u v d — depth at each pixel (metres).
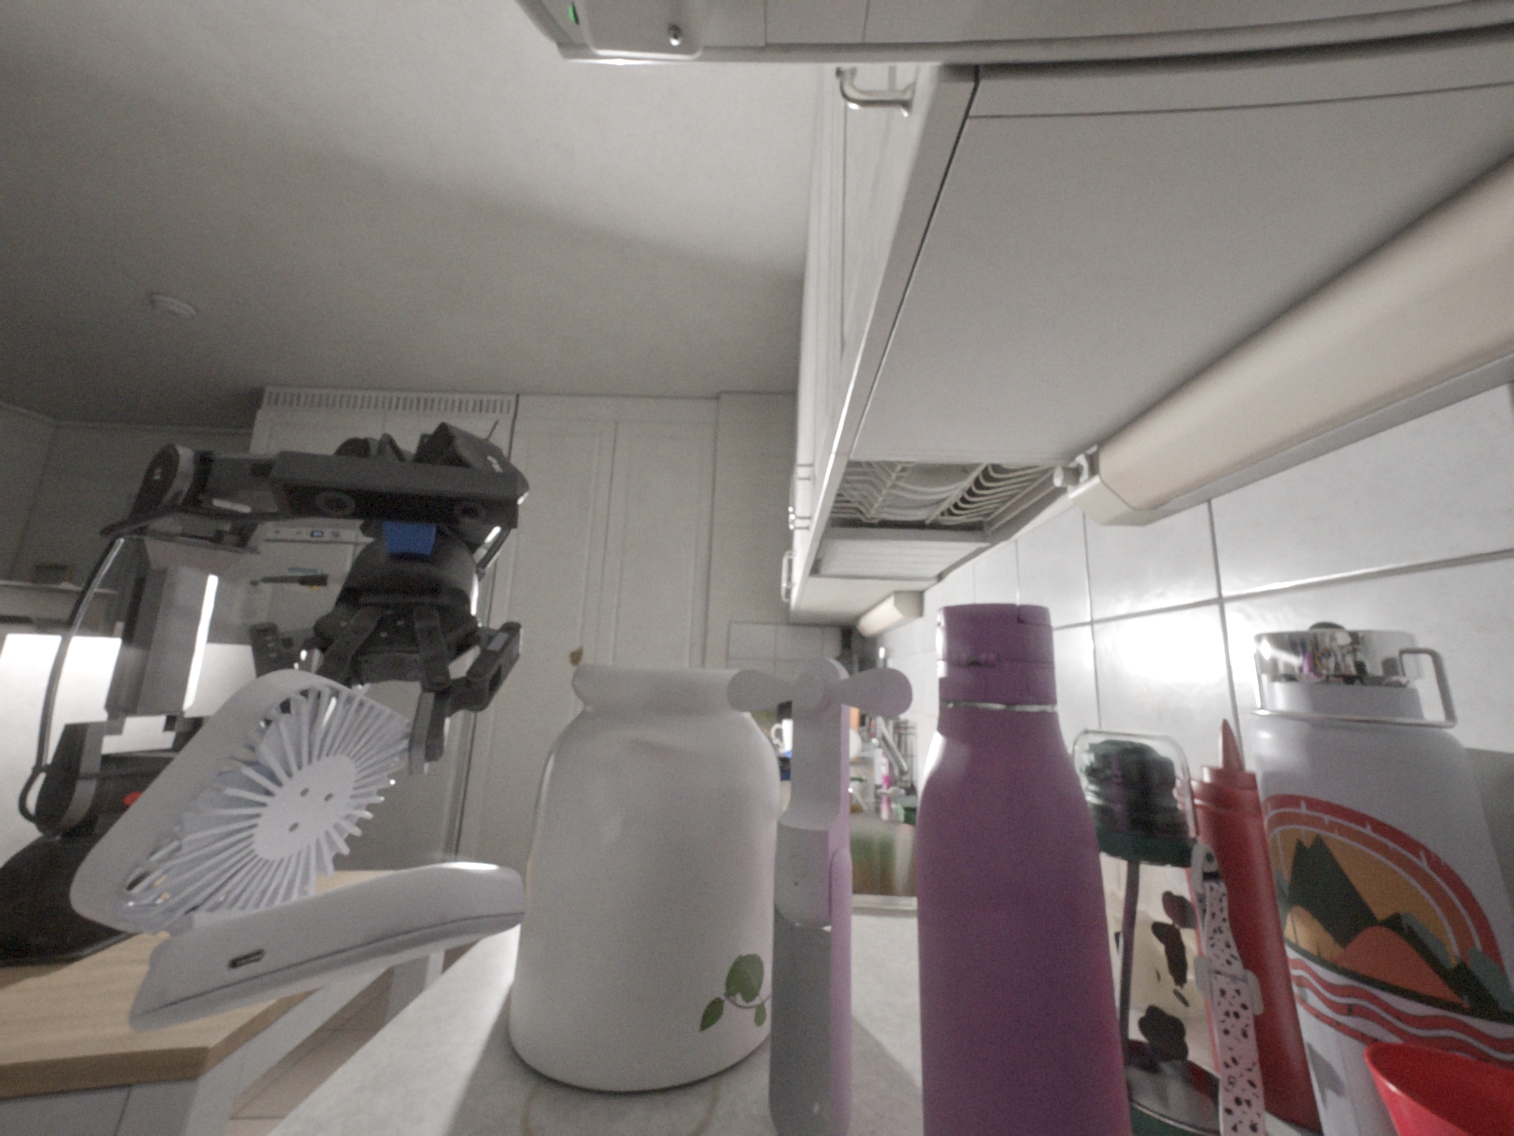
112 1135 0.376
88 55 1.451
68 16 1.377
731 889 0.356
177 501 0.554
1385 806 0.282
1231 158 0.277
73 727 0.532
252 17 1.327
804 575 1.375
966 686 0.252
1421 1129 0.218
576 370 2.686
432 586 0.369
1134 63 0.242
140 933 0.536
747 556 2.662
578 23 0.214
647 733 0.364
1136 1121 0.314
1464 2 0.228
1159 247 0.330
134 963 0.487
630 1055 0.323
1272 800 0.317
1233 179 0.288
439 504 0.357
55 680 0.544
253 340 2.577
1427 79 0.248
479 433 2.881
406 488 0.345
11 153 1.743
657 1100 0.319
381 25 1.314
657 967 0.332
